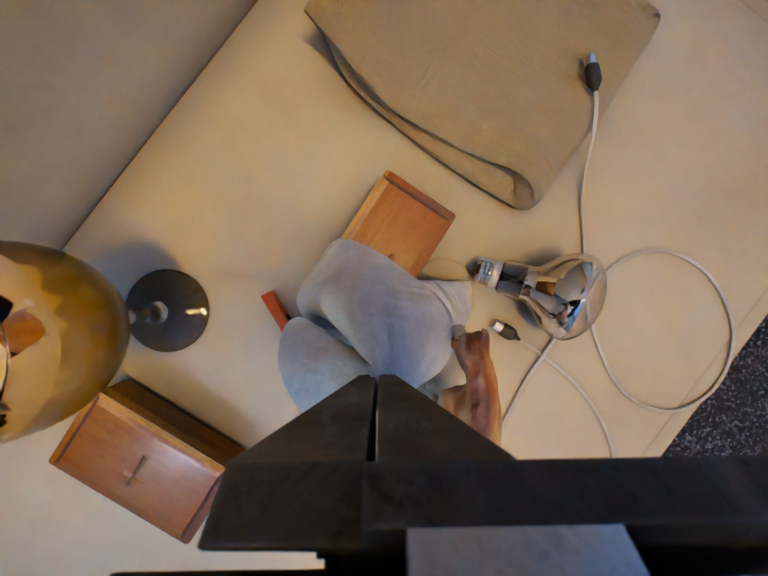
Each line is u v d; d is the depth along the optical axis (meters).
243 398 0.335
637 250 0.346
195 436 0.307
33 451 0.329
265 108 0.333
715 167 0.348
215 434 0.325
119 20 0.242
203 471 0.287
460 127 0.316
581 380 0.346
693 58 0.346
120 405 0.287
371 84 0.301
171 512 0.287
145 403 0.308
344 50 0.288
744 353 1.264
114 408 0.285
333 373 0.153
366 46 0.287
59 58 0.227
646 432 0.348
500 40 0.326
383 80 0.301
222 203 0.333
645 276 0.347
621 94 0.344
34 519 0.330
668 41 0.345
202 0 0.286
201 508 0.289
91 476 0.284
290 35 0.333
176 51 0.297
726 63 0.348
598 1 0.316
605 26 0.309
